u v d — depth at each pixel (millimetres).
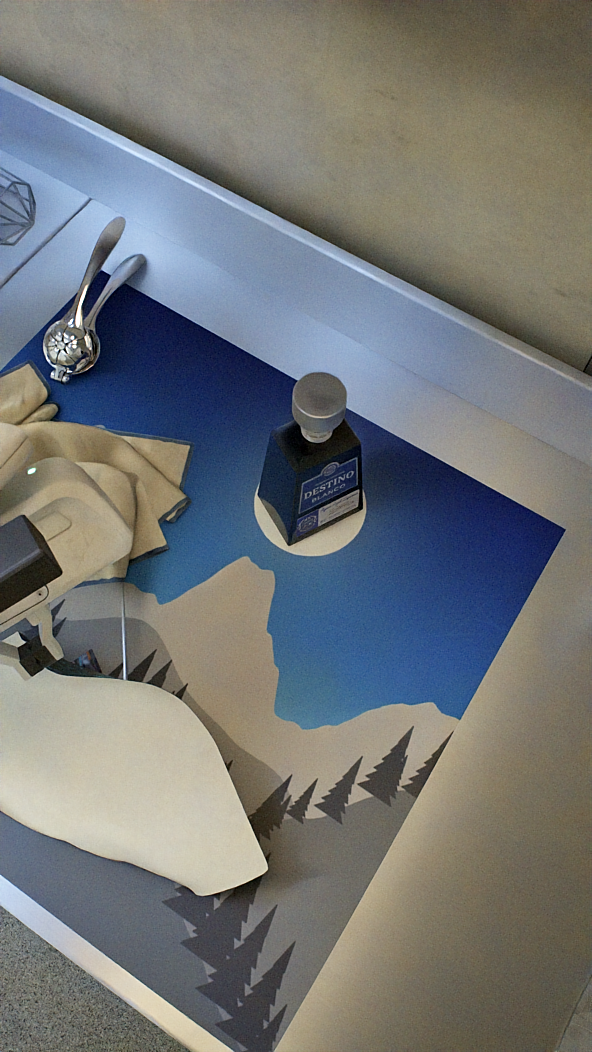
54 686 689
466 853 658
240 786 671
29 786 631
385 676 713
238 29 685
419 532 772
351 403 833
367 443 811
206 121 790
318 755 683
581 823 670
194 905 634
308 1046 598
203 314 874
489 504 786
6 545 435
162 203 869
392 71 635
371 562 757
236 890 639
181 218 870
